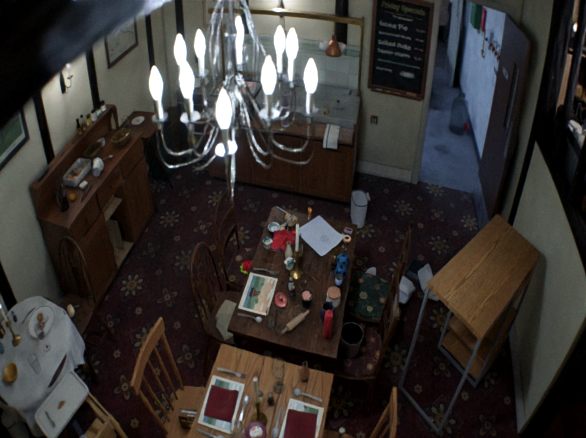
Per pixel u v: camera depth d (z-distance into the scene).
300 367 2.396
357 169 5.158
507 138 3.586
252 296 2.766
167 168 4.949
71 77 3.136
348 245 3.120
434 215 4.604
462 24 7.083
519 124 3.704
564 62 2.756
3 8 0.315
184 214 4.584
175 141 5.124
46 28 0.397
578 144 2.521
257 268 2.944
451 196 4.862
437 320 3.567
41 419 1.968
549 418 2.312
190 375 3.186
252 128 4.195
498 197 3.832
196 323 3.555
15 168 2.743
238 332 2.571
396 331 3.503
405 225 4.480
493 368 3.157
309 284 2.852
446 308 3.659
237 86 1.449
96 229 3.394
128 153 3.786
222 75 4.893
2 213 2.634
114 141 3.730
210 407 2.183
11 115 0.365
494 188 3.939
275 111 1.327
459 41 7.374
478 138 5.520
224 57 4.881
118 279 3.877
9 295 2.766
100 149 3.694
